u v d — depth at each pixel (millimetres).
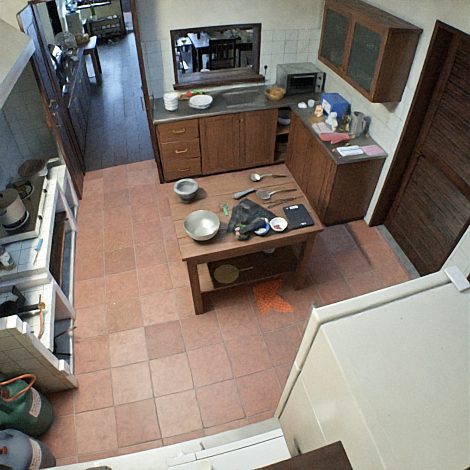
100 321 2820
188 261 2345
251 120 3665
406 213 3190
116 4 7614
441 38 2127
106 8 7611
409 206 3123
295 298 2995
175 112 3465
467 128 2254
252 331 2783
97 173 4182
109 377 2496
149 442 2192
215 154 3862
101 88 5927
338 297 2998
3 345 1791
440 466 747
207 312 2904
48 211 2710
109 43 7777
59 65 4776
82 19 7439
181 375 2528
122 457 1403
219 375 2533
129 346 2677
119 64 6745
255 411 2351
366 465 861
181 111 3478
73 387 2400
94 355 2612
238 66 6341
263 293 3020
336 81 3553
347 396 926
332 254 3327
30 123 3450
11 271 2291
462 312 1057
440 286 1150
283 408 1794
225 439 1474
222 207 2576
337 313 1073
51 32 5610
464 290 1117
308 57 3815
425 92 2456
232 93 3739
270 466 721
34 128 3510
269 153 4063
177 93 3597
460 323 1030
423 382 906
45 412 2109
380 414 852
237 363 2598
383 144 3042
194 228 2419
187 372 2545
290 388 1542
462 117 2281
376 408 864
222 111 3473
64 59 4758
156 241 3428
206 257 2379
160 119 3370
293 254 3040
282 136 4250
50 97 3074
